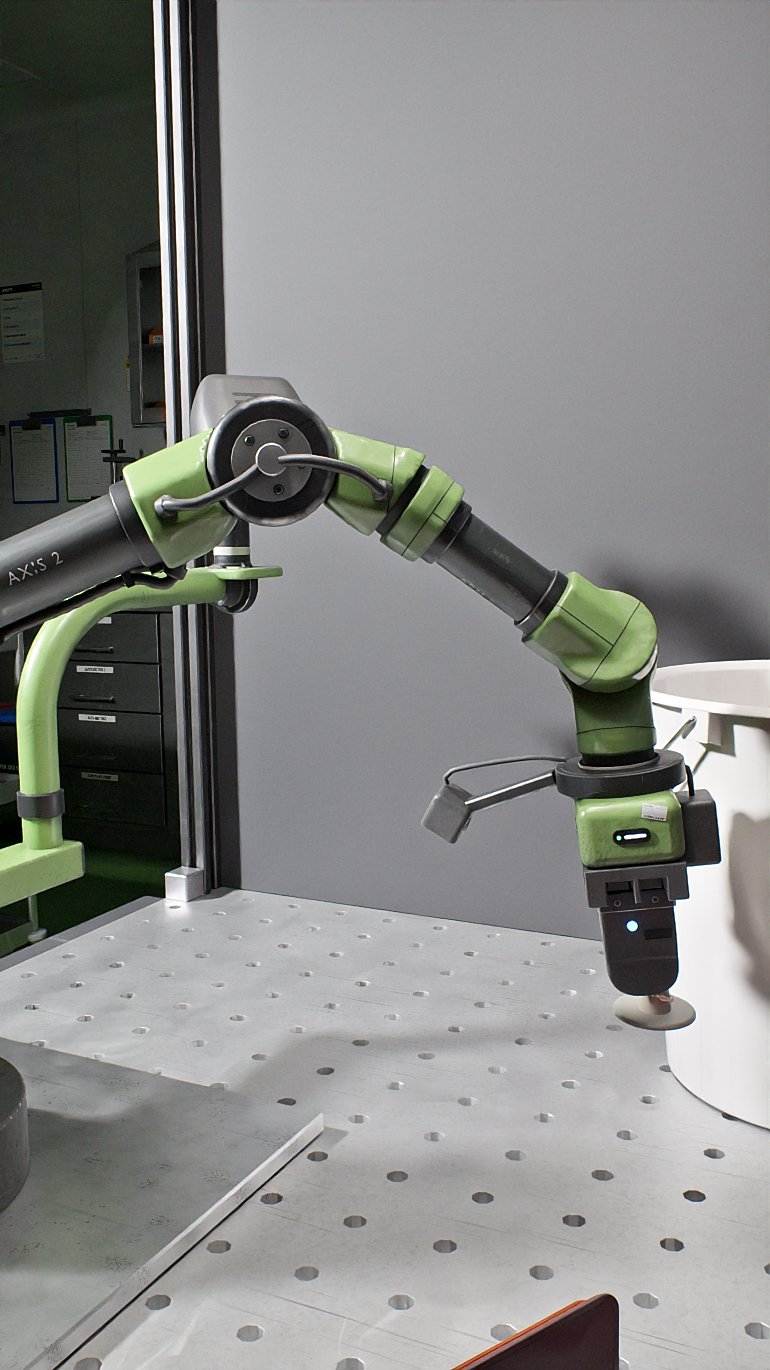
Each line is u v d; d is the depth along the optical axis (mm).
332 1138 738
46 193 4676
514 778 1103
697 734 712
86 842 4269
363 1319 567
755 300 960
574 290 1024
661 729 766
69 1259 594
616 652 635
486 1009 934
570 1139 733
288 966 1032
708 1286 588
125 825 4127
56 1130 724
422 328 1090
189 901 1217
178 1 1129
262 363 1168
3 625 626
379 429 1121
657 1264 606
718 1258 610
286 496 604
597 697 653
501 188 1041
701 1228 637
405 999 956
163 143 1154
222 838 1258
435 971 1016
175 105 1143
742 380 971
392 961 1042
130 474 610
